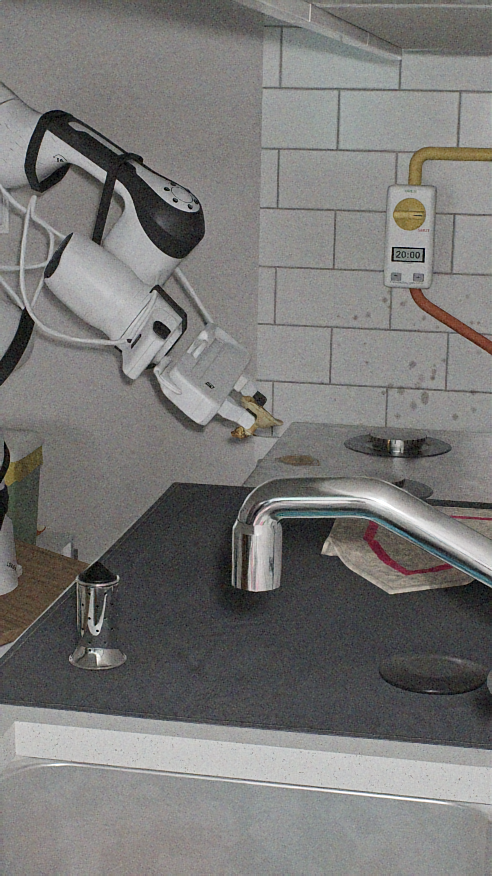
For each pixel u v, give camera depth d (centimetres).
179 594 154.6
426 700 128.1
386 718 124.2
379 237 252.4
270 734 120.9
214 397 178.9
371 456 234.5
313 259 255.3
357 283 254.8
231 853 121.0
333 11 116.0
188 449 267.8
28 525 253.6
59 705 125.5
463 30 139.0
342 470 225.0
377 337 256.0
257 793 119.5
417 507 82.7
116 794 121.9
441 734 121.2
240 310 260.6
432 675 131.8
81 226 263.0
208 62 252.8
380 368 257.0
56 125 188.8
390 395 257.7
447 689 129.3
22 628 189.7
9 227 265.1
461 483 218.5
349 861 119.1
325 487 83.3
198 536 175.7
